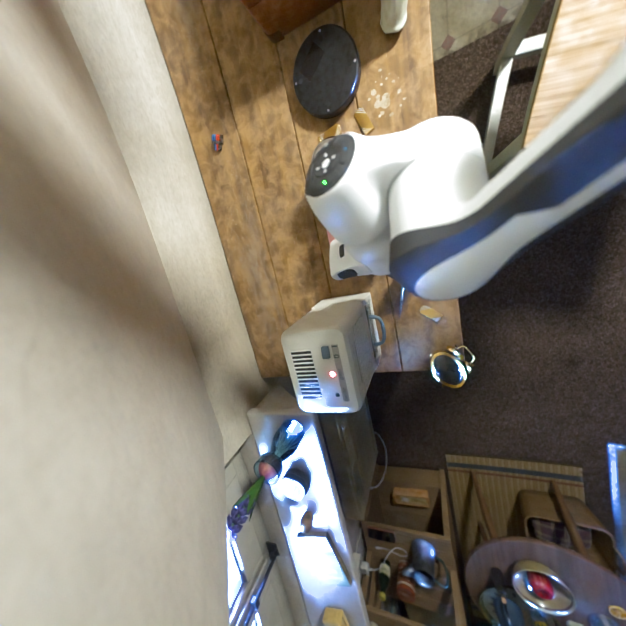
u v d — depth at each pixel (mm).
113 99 575
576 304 1257
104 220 329
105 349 230
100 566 158
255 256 778
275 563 958
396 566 1513
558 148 157
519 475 1567
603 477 1434
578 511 1424
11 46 266
